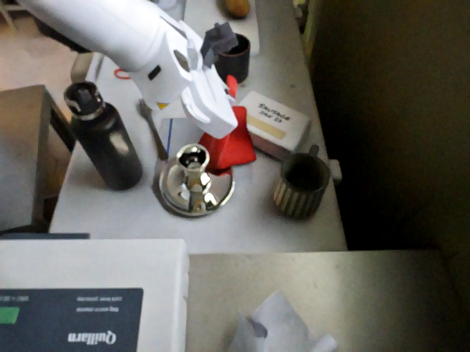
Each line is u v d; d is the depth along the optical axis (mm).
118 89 726
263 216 557
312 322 419
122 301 349
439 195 478
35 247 394
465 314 426
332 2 953
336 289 442
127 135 504
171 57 363
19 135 811
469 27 413
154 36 362
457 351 401
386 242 643
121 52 360
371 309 428
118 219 551
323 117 1063
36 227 699
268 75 755
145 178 597
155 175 600
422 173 520
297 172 569
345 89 859
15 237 414
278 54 798
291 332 409
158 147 630
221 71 689
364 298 436
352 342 406
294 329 411
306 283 446
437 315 424
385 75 638
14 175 745
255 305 430
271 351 397
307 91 726
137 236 534
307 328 412
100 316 340
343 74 872
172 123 670
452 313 425
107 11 318
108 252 386
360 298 436
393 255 469
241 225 547
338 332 412
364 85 739
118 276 364
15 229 679
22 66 2044
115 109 468
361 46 751
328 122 1014
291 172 567
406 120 565
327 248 526
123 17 331
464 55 423
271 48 811
